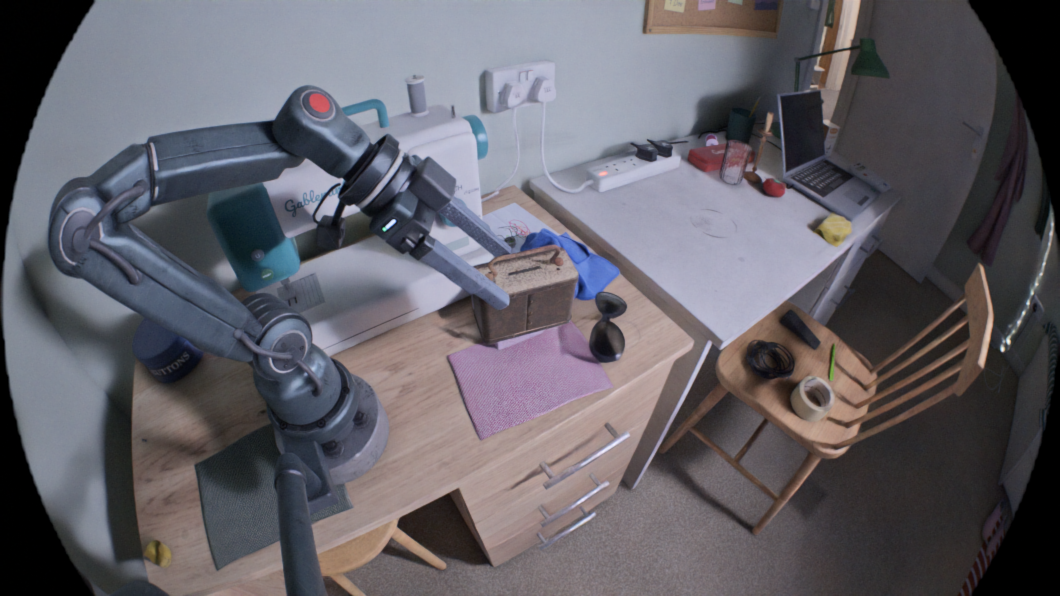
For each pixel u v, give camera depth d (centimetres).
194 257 64.9
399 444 52.1
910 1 116.2
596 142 104.4
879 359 149.0
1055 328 80.5
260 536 41.3
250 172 28.9
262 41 51.0
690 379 76.7
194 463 47.0
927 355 148.4
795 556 98.6
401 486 48.0
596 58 87.8
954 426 119.8
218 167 25.2
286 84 57.9
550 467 68.1
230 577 36.8
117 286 19.9
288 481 30.4
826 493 111.6
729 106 124.3
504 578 100.6
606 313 64.4
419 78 52.3
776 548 101.4
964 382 44.3
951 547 82.8
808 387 87.8
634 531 109.6
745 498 114.1
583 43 83.5
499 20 70.9
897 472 111.9
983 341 44.1
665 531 109.0
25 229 33.2
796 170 103.7
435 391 58.0
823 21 120.1
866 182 107.6
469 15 67.4
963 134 126.9
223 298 28.9
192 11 40.3
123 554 43.0
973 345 49.1
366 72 64.6
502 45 74.8
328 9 53.8
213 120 53.8
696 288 72.6
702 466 122.9
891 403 68.6
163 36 39.5
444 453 51.4
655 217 87.9
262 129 28.6
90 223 16.2
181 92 47.4
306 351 38.5
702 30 95.5
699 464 123.5
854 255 106.4
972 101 111.7
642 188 96.3
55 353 46.0
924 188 163.2
